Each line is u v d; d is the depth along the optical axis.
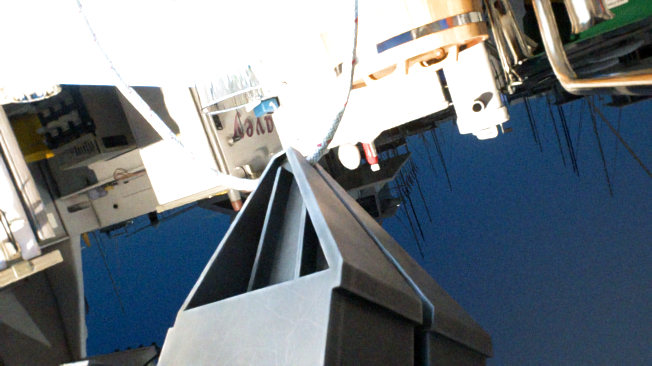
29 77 0.439
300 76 1.625
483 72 1.528
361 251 0.093
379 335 0.080
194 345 0.103
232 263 0.134
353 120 1.595
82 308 4.052
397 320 0.086
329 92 1.602
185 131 2.010
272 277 0.132
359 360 0.075
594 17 0.658
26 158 2.715
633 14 3.013
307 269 0.115
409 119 1.600
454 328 0.096
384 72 1.284
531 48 1.744
